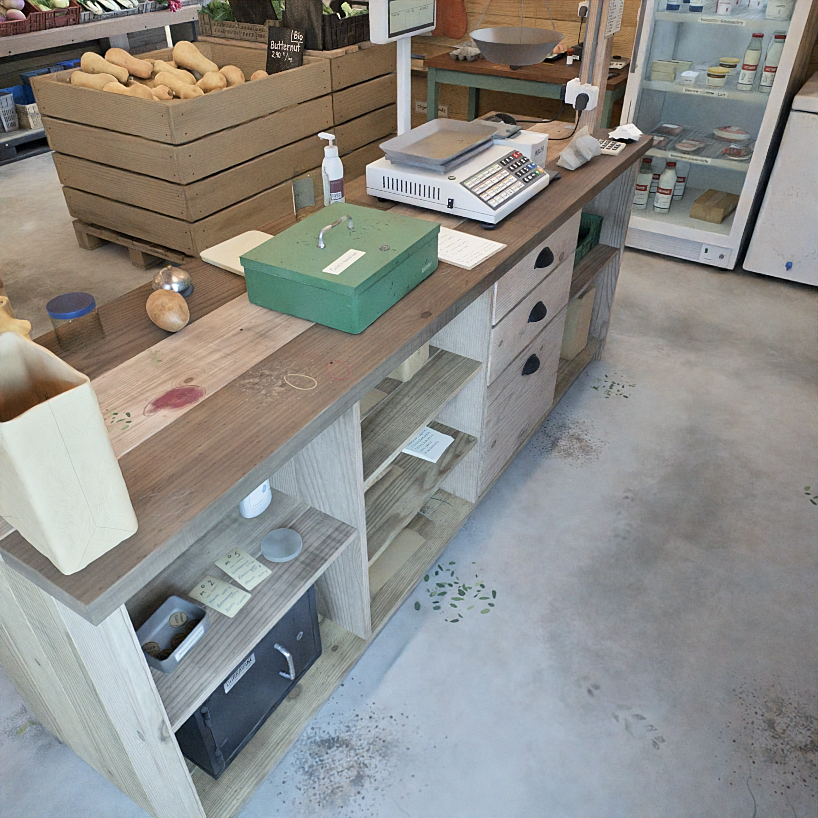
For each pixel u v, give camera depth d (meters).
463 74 3.854
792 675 1.776
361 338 1.363
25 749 1.633
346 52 3.754
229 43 3.973
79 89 3.183
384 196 1.894
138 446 1.106
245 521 1.524
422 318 1.423
